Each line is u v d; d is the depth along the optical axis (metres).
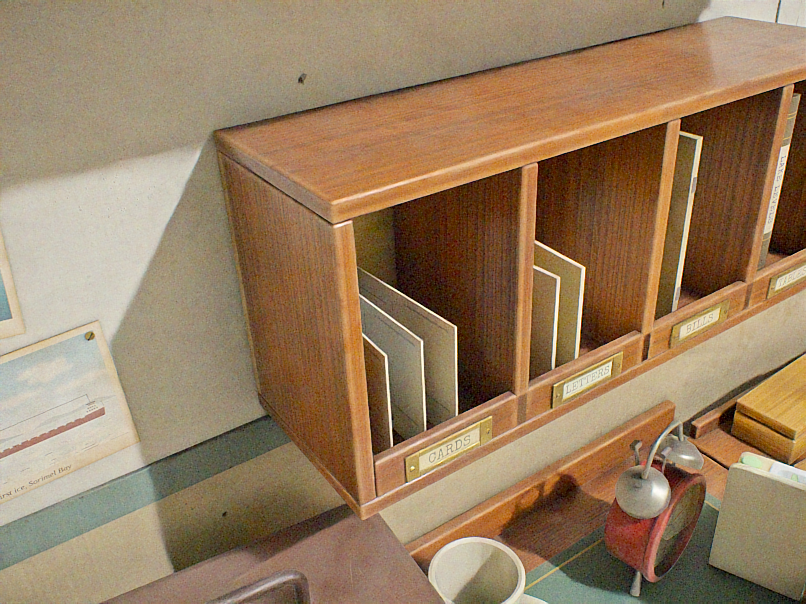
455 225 0.510
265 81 0.489
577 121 0.463
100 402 0.510
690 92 0.505
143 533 0.574
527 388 0.519
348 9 0.502
